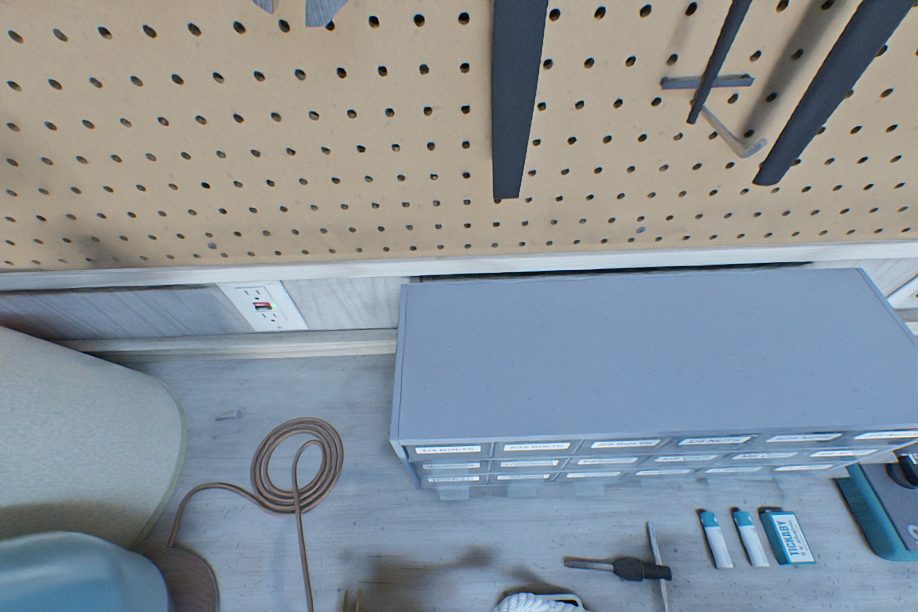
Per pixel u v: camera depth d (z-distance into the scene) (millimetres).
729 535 410
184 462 466
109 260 372
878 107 270
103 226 338
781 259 386
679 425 302
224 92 251
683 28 228
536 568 398
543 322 357
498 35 191
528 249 375
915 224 361
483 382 326
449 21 223
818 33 232
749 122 276
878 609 373
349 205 327
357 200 323
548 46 234
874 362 326
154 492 429
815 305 359
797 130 237
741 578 389
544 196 324
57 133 270
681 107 266
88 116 261
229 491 447
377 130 274
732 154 297
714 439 317
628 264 387
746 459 394
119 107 257
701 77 251
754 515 420
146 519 423
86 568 271
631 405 311
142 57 234
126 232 345
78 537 291
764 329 347
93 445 376
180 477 456
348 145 283
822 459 392
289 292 457
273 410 499
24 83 244
